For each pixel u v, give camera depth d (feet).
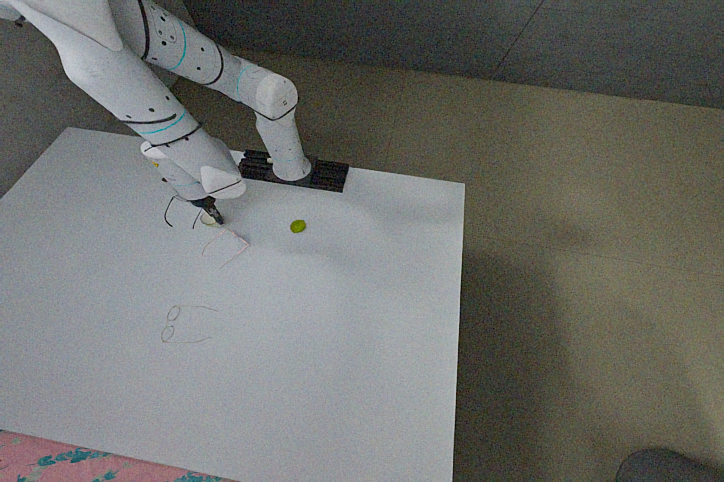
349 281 2.699
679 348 4.588
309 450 2.115
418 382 2.326
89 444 2.113
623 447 3.990
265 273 2.723
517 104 7.114
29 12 0.837
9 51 4.074
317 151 6.335
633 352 4.551
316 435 2.157
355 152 6.338
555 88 7.407
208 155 1.598
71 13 0.850
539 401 4.227
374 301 2.618
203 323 2.510
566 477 3.833
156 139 1.365
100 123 5.641
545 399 4.240
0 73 4.038
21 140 4.463
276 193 3.136
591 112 7.022
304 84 7.338
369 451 2.117
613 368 4.442
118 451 2.096
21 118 4.395
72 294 2.607
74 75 1.020
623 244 5.410
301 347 2.433
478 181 6.027
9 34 4.030
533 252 5.309
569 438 4.028
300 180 3.042
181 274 2.707
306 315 2.553
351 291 2.657
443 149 6.414
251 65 1.829
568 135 6.663
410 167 6.170
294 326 2.509
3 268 2.709
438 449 2.129
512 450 3.957
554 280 5.071
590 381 4.356
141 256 2.783
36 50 4.372
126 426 2.165
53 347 2.405
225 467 2.063
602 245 5.394
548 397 4.252
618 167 6.252
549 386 4.318
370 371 2.358
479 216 5.642
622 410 4.190
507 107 7.060
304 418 2.204
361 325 2.521
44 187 3.128
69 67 1.000
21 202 3.038
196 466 2.064
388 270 2.754
